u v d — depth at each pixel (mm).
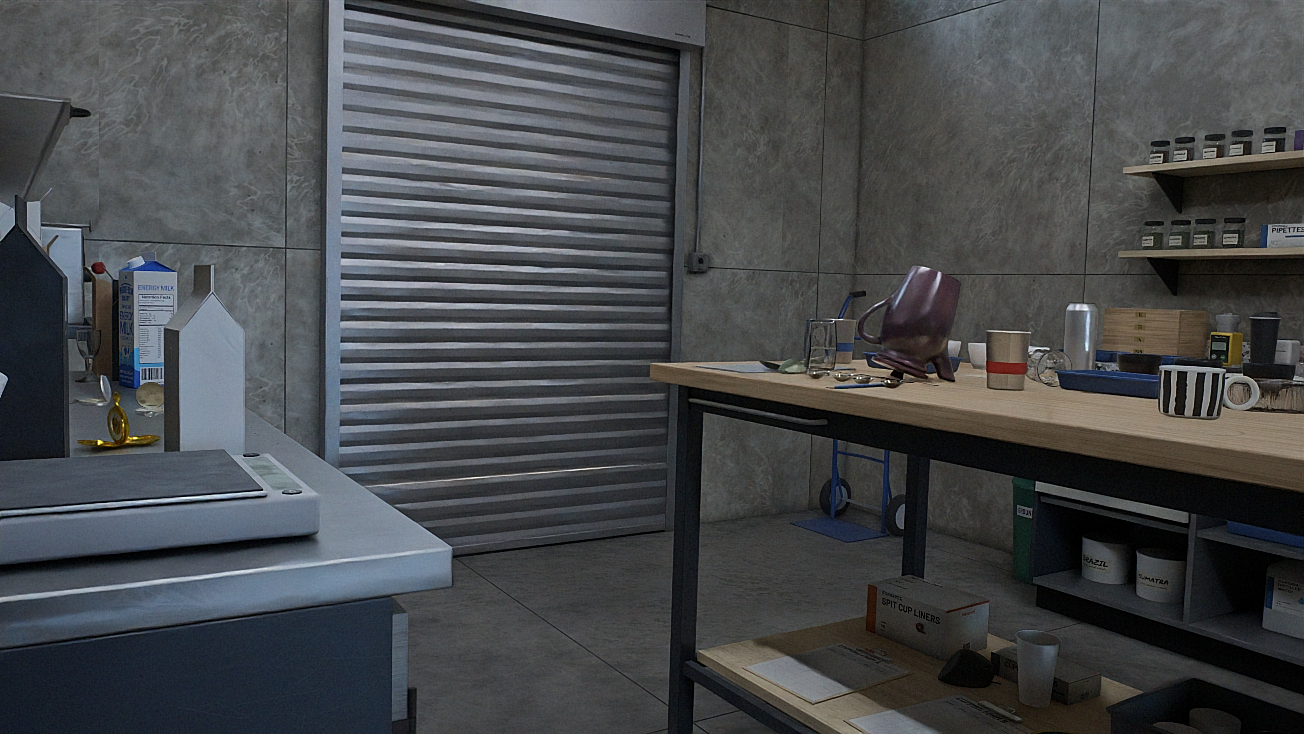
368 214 3725
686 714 2254
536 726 2457
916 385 1848
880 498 4969
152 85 3337
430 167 3837
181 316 1108
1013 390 1800
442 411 3908
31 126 2216
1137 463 1235
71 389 1809
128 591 668
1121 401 1649
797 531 4588
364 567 755
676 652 2245
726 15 4573
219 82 3448
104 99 3264
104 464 862
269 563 729
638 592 3586
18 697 638
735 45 4612
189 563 722
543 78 4088
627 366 4360
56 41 3178
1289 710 1749
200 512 754
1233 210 3460
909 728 1853
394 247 3776
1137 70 3762
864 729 1844
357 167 3687
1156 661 3018
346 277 3691
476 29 3916
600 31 4083
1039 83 4140
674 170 4451
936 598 2297
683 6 4209
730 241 4679
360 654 758
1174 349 3371
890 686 2065
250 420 1476
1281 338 3327
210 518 758
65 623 649
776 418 1870
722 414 2094
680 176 4400
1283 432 1288
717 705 2615
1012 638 3198
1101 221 3903
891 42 4867
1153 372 1982
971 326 4465
